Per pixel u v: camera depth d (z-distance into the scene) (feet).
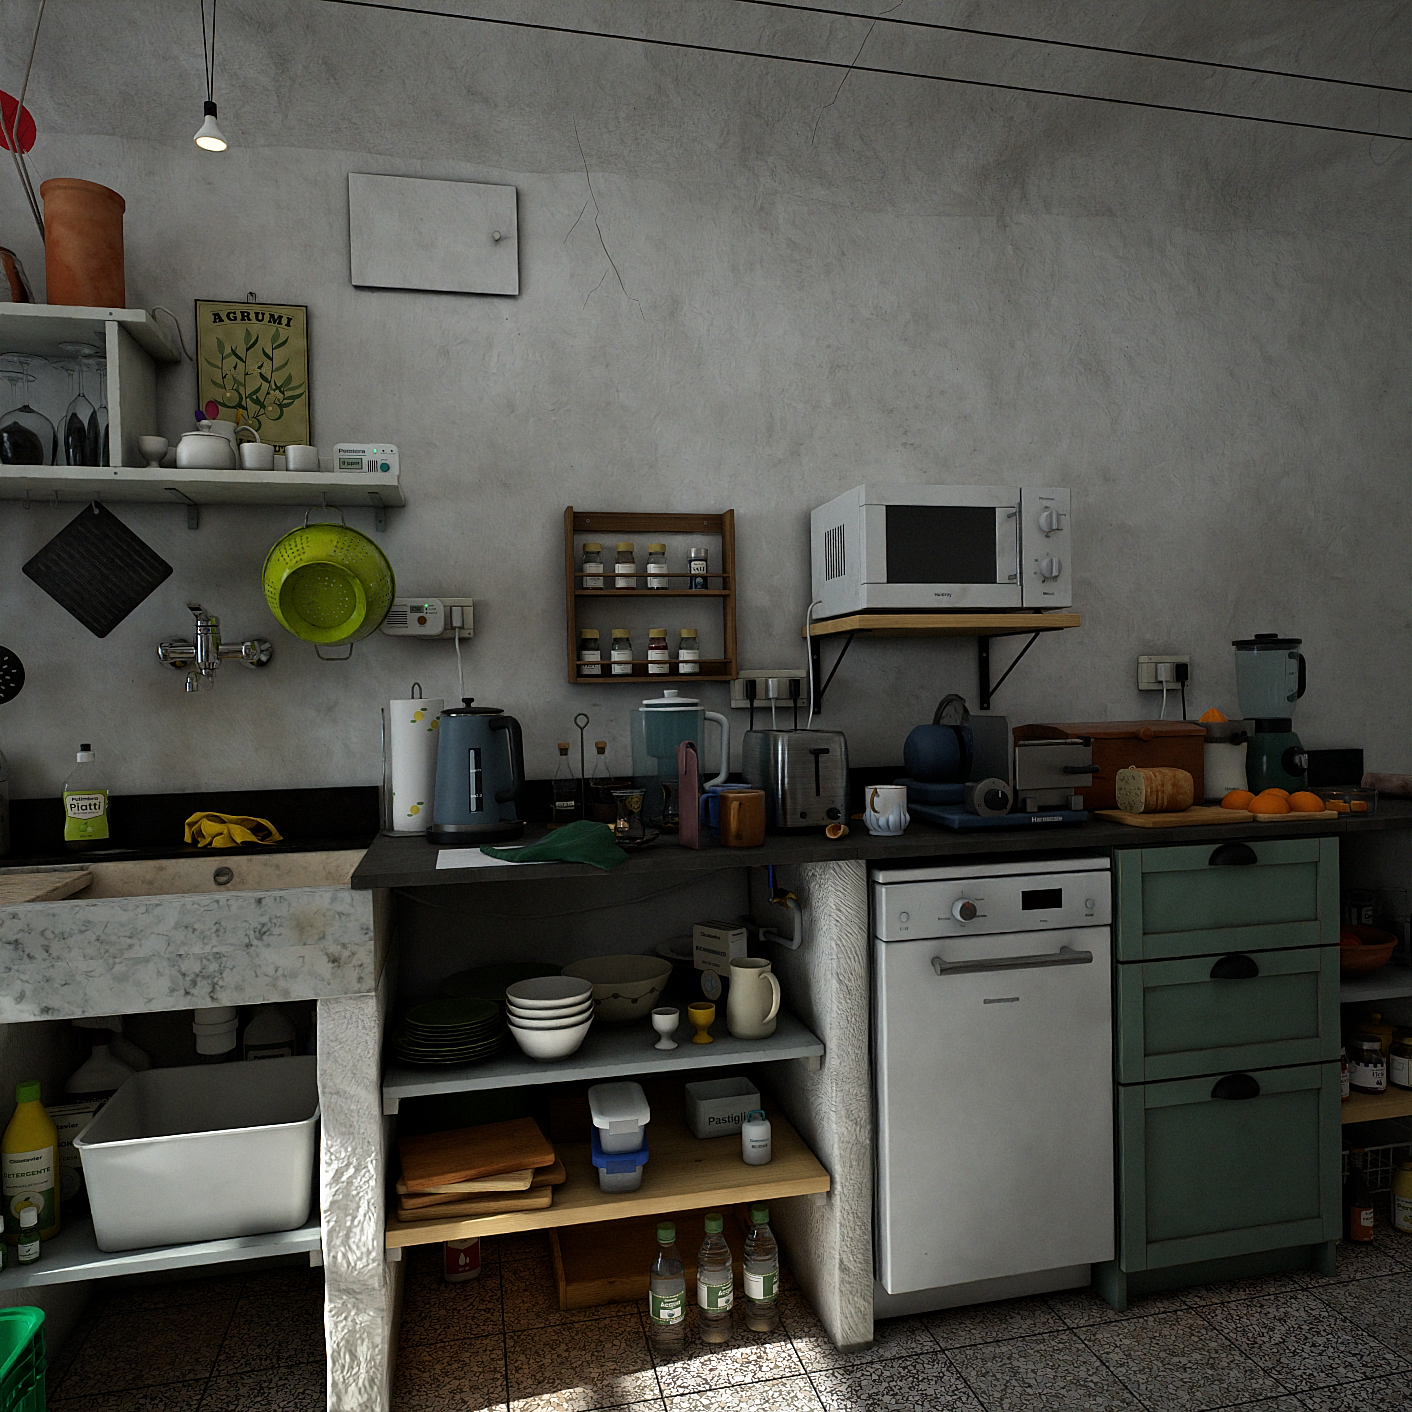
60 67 6.739
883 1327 6.405
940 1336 6.305
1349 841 8.827
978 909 6.204
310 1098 6.543
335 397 7.223
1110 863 6.470
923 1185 6.166
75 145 6.851
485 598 7.459
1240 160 8.575
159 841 6.947
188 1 6.636
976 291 8.253
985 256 8.267
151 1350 6.323
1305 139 8.561
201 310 6.997
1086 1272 6.719
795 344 7.934
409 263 7.277
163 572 6.590
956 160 8.093
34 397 6.817
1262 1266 6.885
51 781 6.868
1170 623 8.671
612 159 7.597
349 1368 5.537
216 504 7.066
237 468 6.840
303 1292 6.909
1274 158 8.623
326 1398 5.860
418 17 6.900
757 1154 6.288
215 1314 6.679
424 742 6.903
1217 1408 5.642
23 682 6.378
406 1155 5.980
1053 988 6.333
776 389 7.905
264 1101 6.485
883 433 8.094
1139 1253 6.458
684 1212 7.706
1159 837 6.434
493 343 7.445
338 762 7.257
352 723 7.275
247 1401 5.848
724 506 7.830
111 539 6.518
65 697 6.879
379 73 7.100
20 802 6.764
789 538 7.942
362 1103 5.525
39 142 6.805
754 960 6.526
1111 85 7.972
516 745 6.428
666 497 7.732
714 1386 5.894
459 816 6.483
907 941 6.130
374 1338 5.559
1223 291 8.737
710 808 6.548
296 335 7.129
